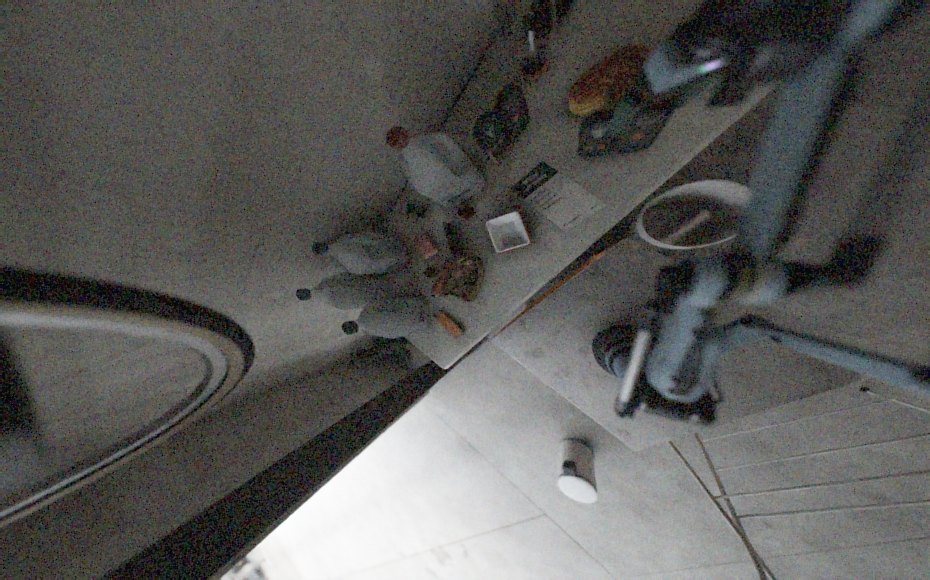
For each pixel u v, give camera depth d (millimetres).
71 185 329
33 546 625
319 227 658
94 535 677
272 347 962
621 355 430
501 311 645
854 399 842
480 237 641
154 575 331
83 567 630
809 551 954
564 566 1473
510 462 1540
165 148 360
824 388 399
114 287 215
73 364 512
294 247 655
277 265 664
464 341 715
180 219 439
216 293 606
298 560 3461
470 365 1571
